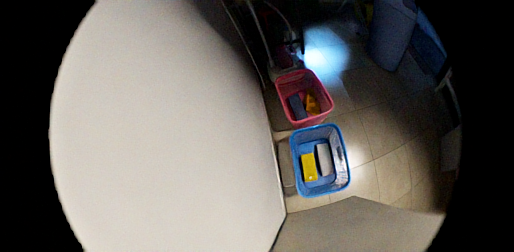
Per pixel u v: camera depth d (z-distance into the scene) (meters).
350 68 0.916
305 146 0.872
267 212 0.422
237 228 0.220
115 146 0.069
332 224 0.381
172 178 0.130
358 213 0.365
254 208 0.329
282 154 0.914
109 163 0.059
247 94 0.594
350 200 0.581
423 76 0.479
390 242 0.096
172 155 0.141
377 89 0.772
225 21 0.558
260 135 0.628
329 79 0.959
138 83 0.103
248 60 0.916
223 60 0.396
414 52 0.548
